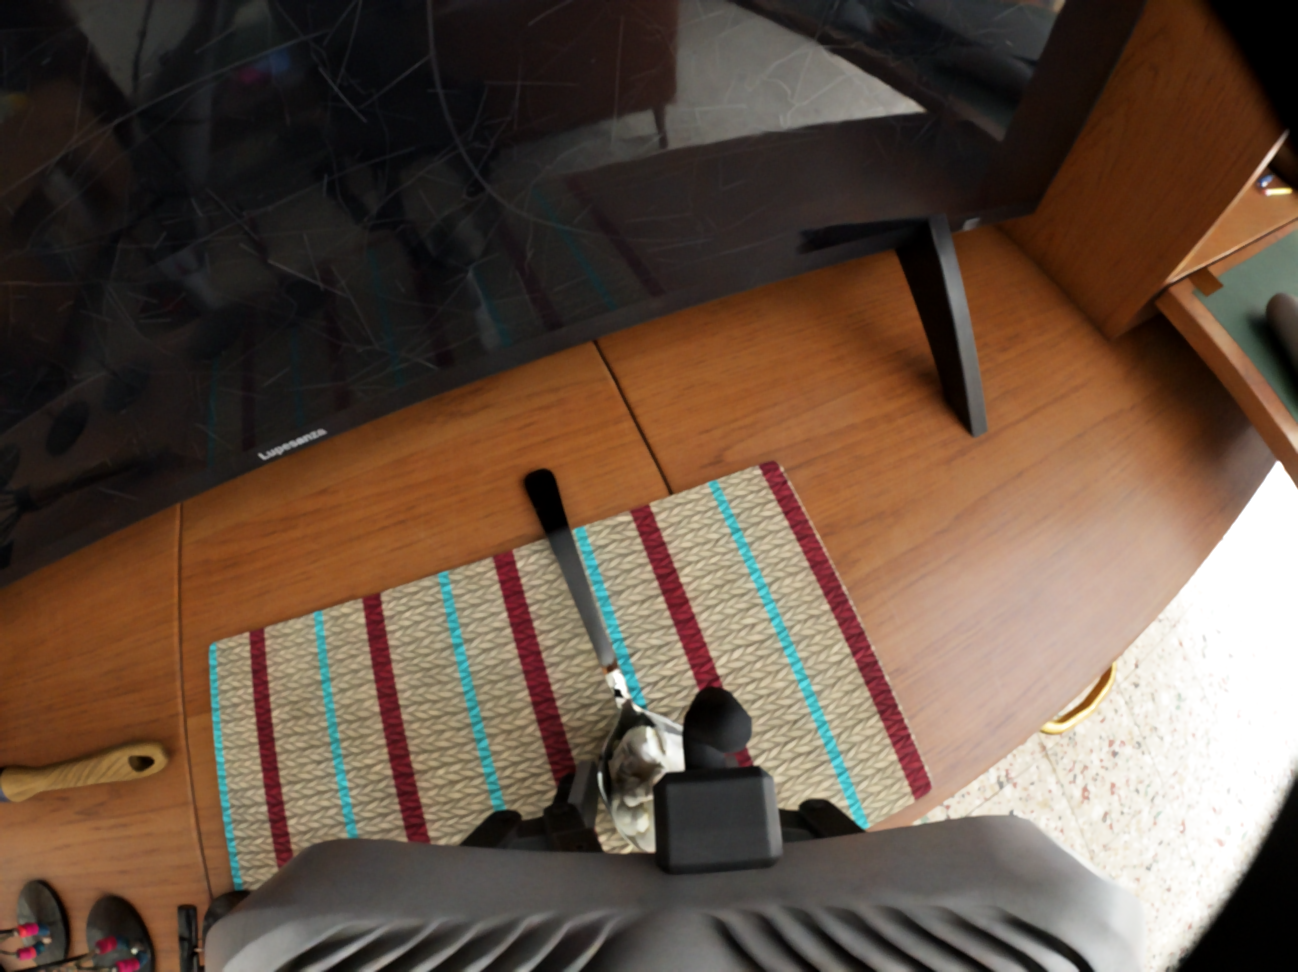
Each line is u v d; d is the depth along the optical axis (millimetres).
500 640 230
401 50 104
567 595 237
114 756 192
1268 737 541
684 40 125
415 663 227
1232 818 495
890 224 227
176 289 130
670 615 228
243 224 124
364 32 97
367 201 136
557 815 146
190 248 122
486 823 141
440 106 121
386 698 220
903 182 203
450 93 118
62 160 84
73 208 94
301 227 134
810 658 212
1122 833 565
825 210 205
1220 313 214
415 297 173
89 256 107
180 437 178
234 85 93
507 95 125
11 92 65
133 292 123
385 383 203
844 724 196
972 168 207
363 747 209
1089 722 682
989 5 128
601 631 209
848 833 116
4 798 166
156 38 76
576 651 224
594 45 119
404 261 159
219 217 119
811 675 208
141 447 172
